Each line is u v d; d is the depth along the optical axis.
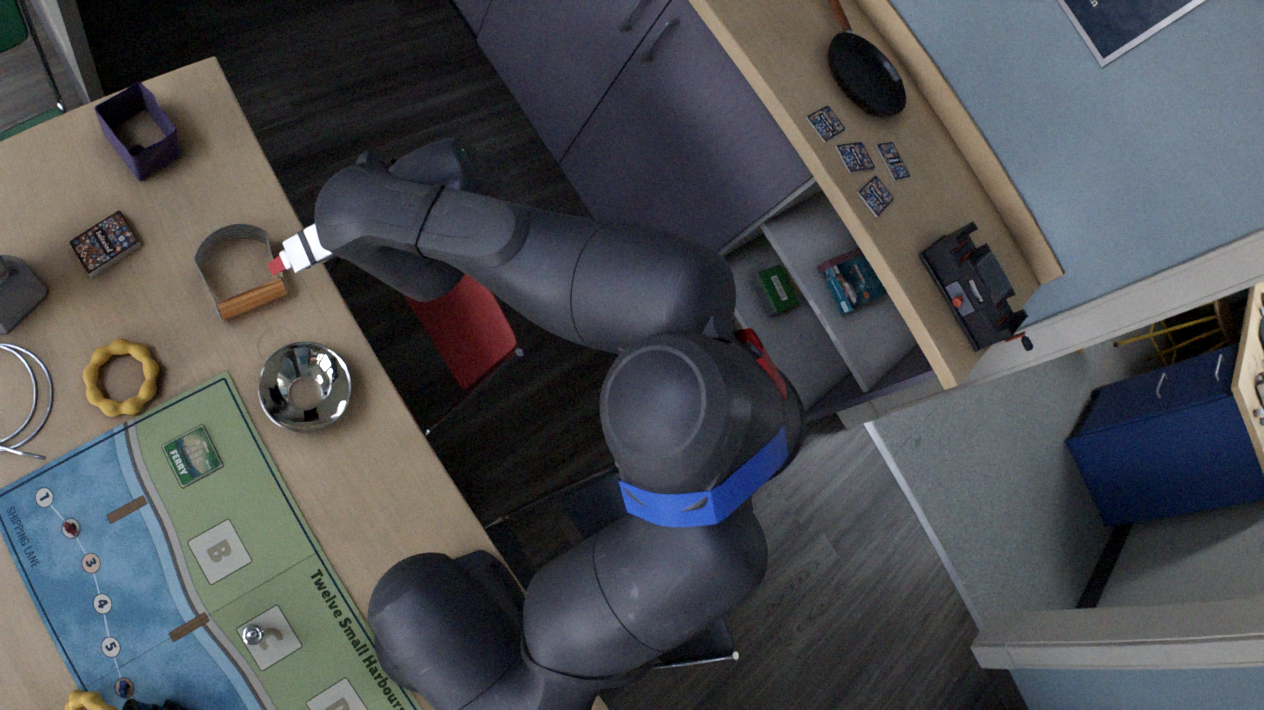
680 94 1.500
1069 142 1.347
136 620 0.725
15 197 0.778
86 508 0.733
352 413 0.930
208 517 0.803
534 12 1.726
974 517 2.499
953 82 1.494
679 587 0.462
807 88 1.340
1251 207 1.087
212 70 0.963
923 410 2.524
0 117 1.387
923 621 2.242
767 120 1.358
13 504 0.689
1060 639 2.000
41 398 0.740
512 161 2.043
